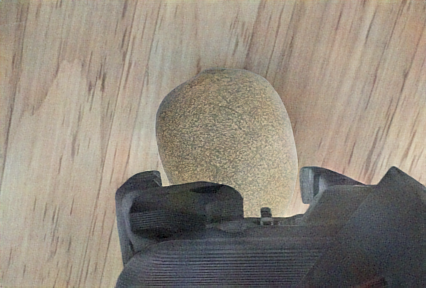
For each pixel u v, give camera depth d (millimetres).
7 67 188
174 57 185
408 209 59
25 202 200
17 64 188
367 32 180
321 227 83
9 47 186
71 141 194
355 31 180
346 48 182
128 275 79
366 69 183
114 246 203
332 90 185
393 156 190
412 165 191
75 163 196
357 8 178
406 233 56
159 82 187
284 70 184
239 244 79
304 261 77
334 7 179
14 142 195
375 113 187
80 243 204
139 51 185
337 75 184
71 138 194
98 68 187
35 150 195
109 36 184
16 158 196
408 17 178
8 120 193
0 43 186
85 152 195
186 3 180
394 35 180
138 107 190
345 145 190
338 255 67
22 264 207
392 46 181
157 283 78
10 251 206
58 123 192
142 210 91
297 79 185
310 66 184
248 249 78
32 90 190
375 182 193
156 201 95
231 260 78
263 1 179
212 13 181
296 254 77
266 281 78
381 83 184
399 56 182
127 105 190
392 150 190
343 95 186
